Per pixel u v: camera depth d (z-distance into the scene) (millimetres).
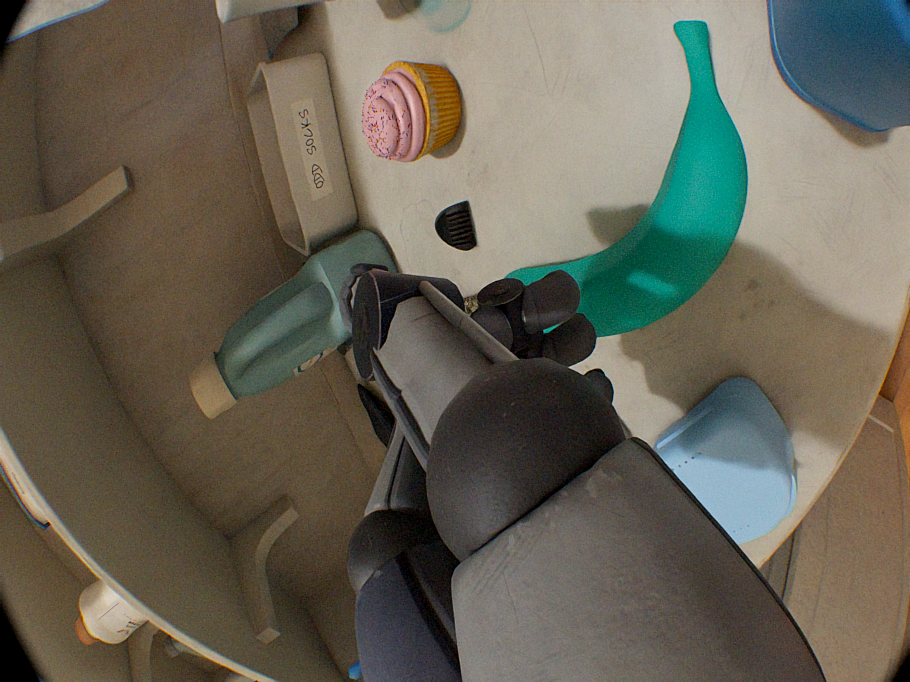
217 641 223
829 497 310
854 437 74
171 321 356
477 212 223
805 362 93
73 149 158
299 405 554
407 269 334
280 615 455
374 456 687
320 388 581
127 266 284
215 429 436
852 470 307
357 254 315
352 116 283
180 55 253
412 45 187
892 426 276
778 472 94
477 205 220
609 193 146
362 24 209
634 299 123
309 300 281
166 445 366
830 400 83
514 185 189
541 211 183
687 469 138
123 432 271
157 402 350
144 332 322
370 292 51
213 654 200
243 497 488
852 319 66
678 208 95
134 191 268
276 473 538
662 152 116
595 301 139
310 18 256
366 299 53
